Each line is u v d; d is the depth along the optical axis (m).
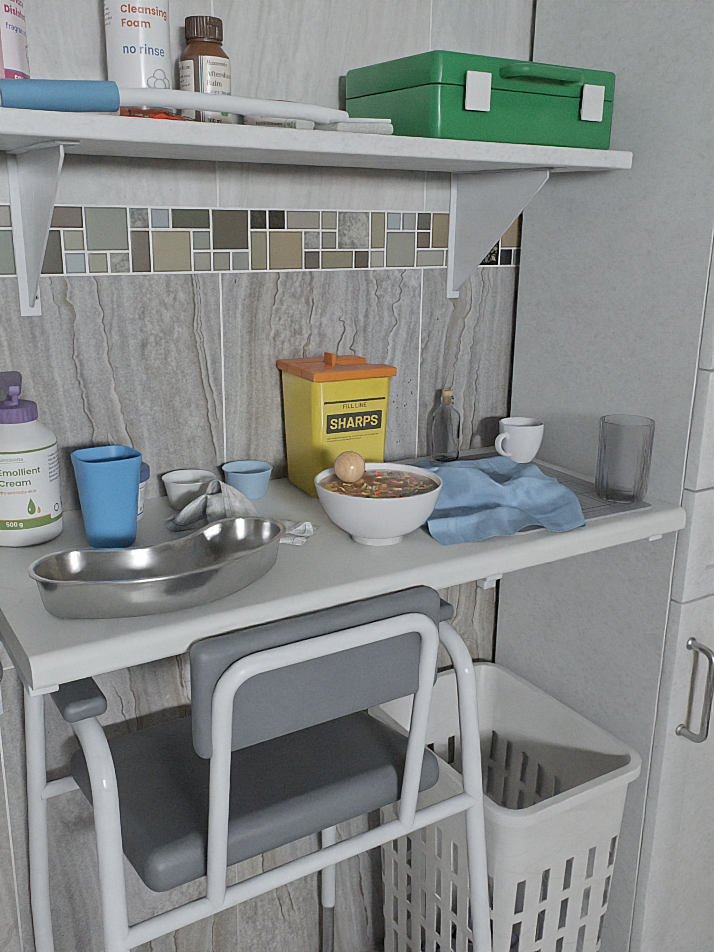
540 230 1.273
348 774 0.960
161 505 1.092
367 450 1.130
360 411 1.108
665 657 1.186
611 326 1.186
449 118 0.961
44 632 0.760
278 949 1.418
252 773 0.978
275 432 1.189
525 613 1.413
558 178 1.231
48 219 0.866
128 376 1.065
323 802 0.924
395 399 1.279
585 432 1.251
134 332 1.056
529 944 1.182
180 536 0.989
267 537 0.920
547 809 1.100
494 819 1.095
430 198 1.228
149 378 1.079
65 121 0.749
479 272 1.303
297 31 1.072
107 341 1.042
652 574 1.184
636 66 1.098
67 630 0.764
